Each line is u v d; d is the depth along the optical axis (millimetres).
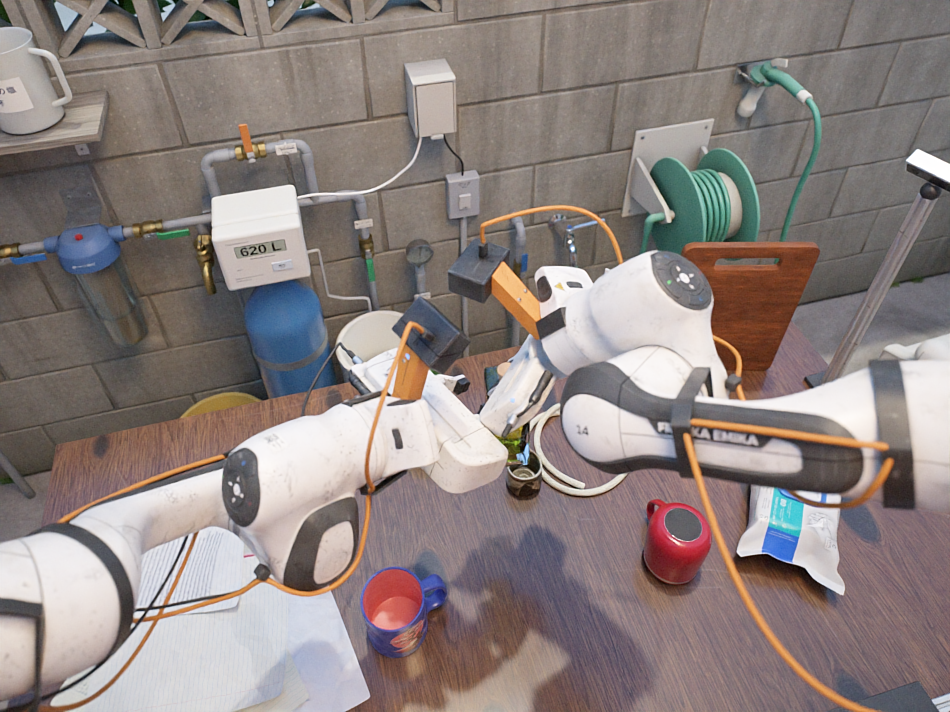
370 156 1667
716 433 552
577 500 1218
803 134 1986
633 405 600
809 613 1076
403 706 992
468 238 1921
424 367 729
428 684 1012
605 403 616
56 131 1290
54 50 1339
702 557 1053
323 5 1425
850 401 514
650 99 1769
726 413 549
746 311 1305
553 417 1344
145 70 1402
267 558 686
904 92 1981
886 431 491
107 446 1312
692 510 1089
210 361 1968
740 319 1319
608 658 1034
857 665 1022
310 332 1614
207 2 1383
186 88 1448
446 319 717
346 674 1022
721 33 1696
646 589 1106
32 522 1965
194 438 1322
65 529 569
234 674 1023
